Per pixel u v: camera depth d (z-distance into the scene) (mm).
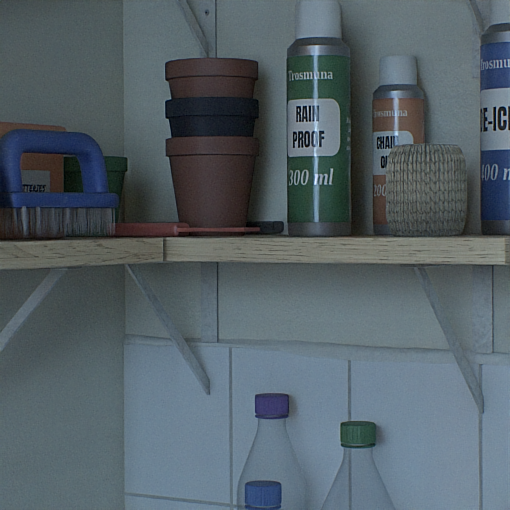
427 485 1586
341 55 1454
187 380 1743
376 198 1527
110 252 1405
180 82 1574
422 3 1585
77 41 1715
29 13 1643
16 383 1628
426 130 1586
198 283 1740
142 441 1778
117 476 1784
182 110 1568
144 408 1776
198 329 1741
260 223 1660
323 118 1446
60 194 1375
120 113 1786
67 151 1408
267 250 1435
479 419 1555
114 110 1776
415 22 1590
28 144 1360
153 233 1525
